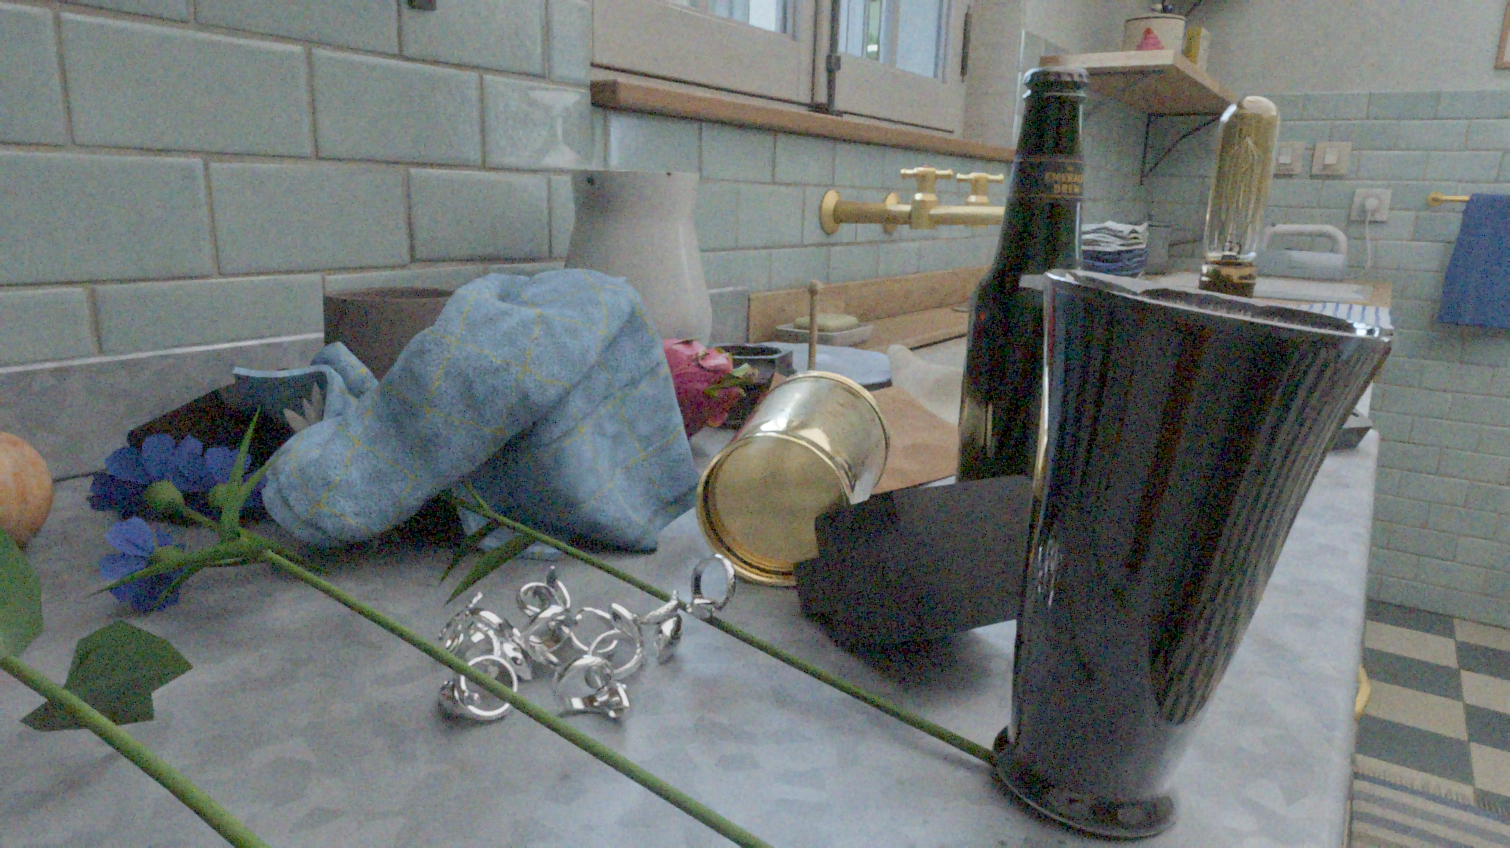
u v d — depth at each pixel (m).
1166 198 2.876
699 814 0.255
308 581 0.339
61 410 0.552
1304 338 0.219
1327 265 2.498
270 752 0.302
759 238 1.170
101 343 0.584
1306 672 0.377
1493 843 1.699
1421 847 1.681
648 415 0.493
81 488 0.547
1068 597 0.262
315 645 0.372
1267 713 0.345
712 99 0.999
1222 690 0.361
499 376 0.424
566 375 0.438
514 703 0.285
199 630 0.381
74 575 0.429
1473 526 2.600
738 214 1.127
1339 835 0.282
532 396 0.430
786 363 0.753
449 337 0.424
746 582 0.446
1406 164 2.544
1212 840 0.275
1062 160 0.420
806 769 0.302
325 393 0.483
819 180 1.270
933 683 0.359
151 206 0.595
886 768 0.304
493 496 0.488
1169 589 0.247
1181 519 0.241
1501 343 2.499
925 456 0.640
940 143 1.500
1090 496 0.253
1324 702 0.354
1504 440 2.531
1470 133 2.461
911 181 1.506
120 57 0.569
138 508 0.440
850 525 0.369
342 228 0.705
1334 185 2.639
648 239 0.766
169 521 0.499
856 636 0.371
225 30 0.618
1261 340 0.220
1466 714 2.147
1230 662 0.264
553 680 0.322
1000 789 0.295
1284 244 2.729
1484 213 2.402
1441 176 2.508
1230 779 0.304
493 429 0.431
